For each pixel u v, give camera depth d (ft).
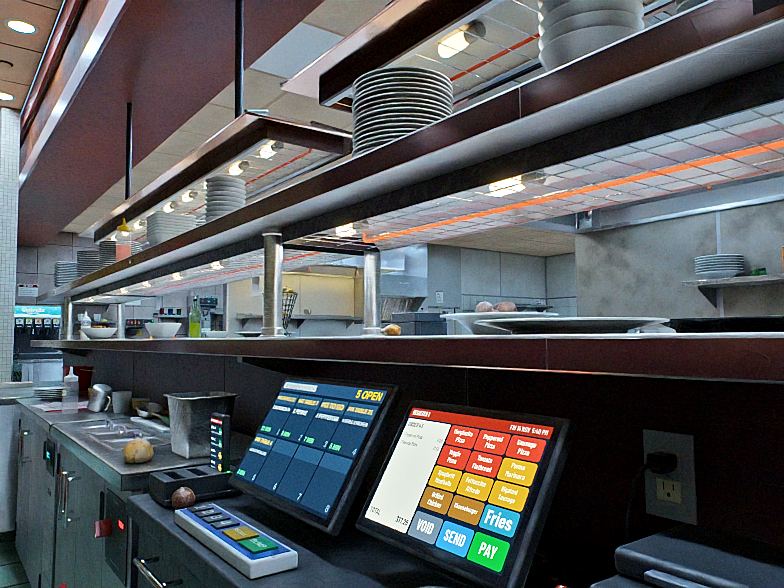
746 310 13.114
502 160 3.148
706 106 2.318
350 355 3.493
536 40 3.930
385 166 3.446
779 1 1.844
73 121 11.500
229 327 24.659
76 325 27.435
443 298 31.669
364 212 4.160
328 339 3.702
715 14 1.995
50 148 13.110
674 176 3.390
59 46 11.246
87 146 12.977
